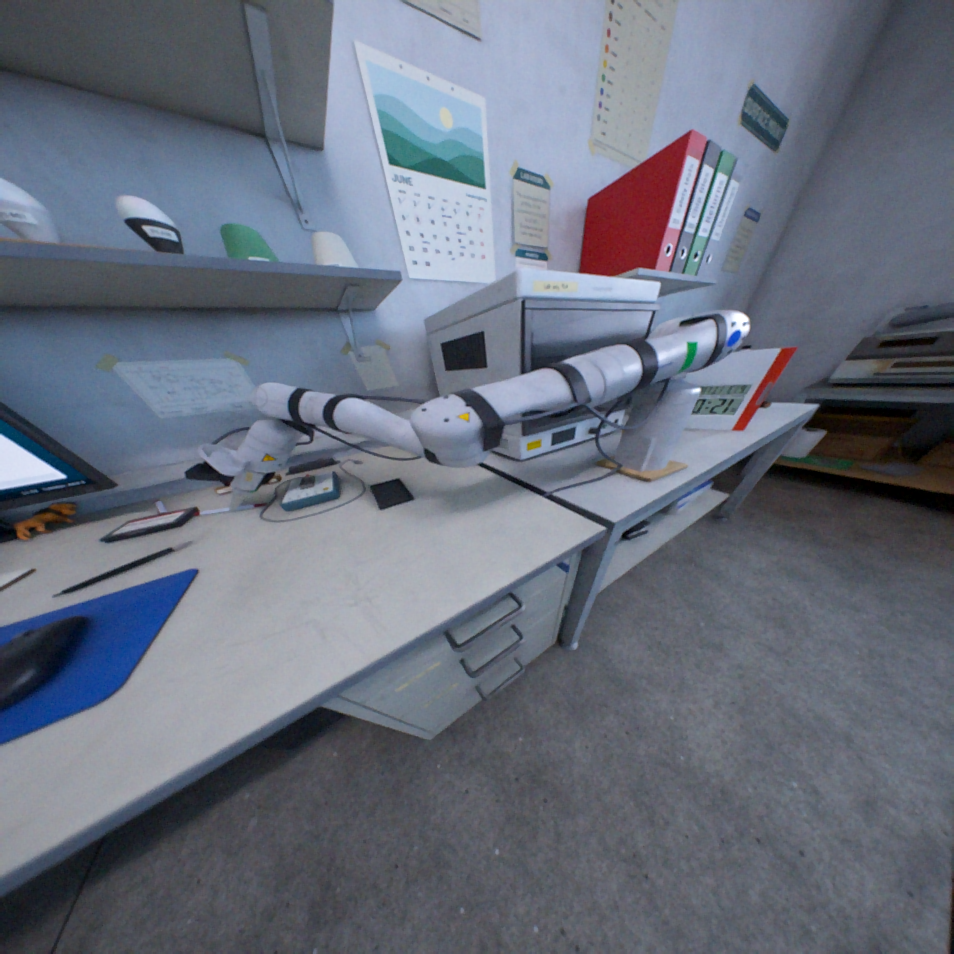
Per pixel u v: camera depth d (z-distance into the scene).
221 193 0.458
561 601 0.534
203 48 0.328
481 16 0.507
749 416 0.646
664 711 0.603
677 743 0.553
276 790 0.544
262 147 0.455
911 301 1.264
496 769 0.542
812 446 1.385
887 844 0.423
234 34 0.318
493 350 0.491
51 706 0.206
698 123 0.858
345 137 0.497
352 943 0.389
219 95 0.382
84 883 0.460
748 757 0.525
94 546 0.437
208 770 0.176
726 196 0.726
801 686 0.622
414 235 0.623
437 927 0.395
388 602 0.273
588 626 0.808
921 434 1.404
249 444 0.409
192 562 0.370
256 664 0.225
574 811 0.483
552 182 0.721
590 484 0.476
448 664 0.384
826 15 0.898
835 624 0.745
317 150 0.487
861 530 1.079
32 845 0.143
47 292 0.374
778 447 0.943
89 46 0.316
